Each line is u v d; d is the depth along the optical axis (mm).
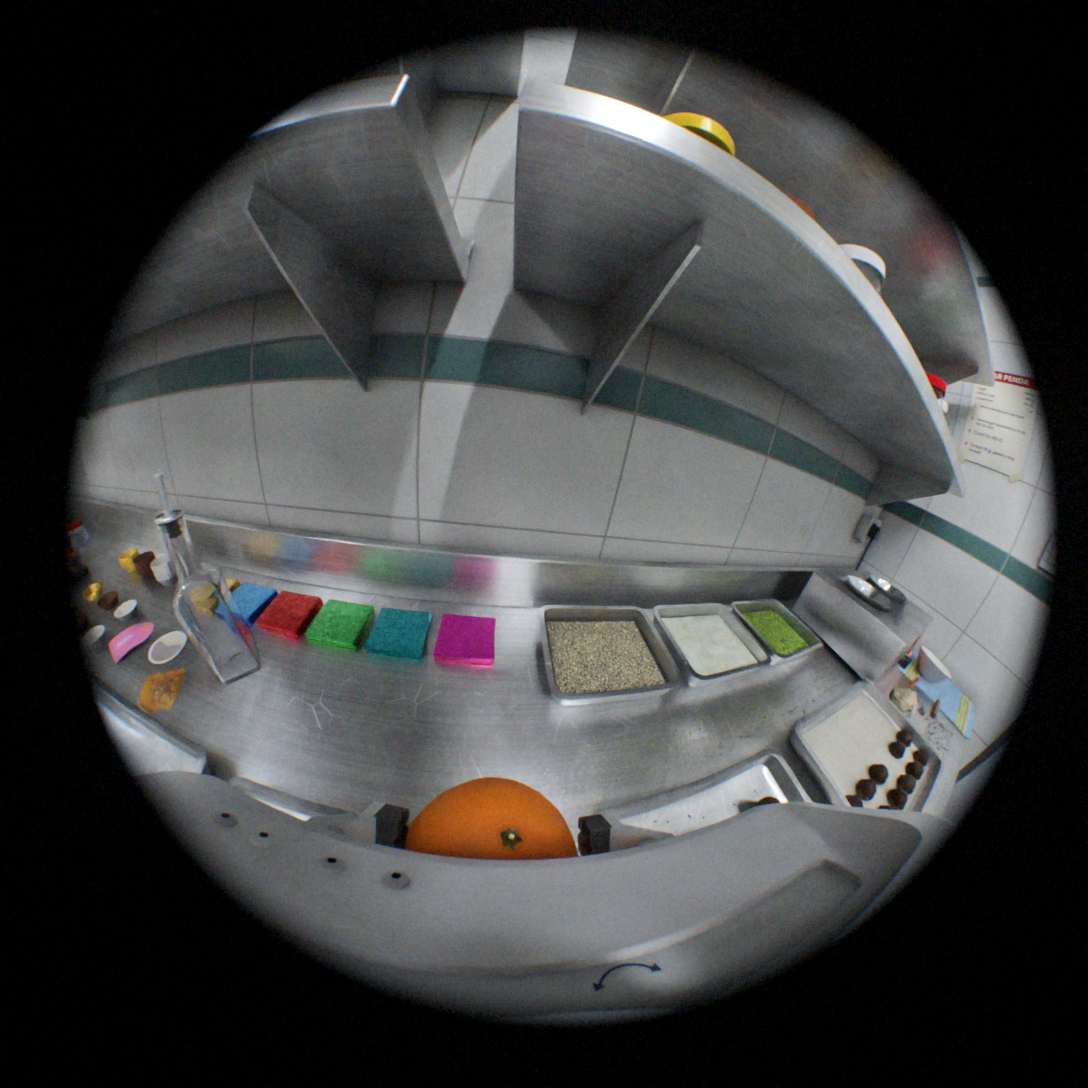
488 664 339
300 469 315
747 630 436
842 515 563
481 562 410
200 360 190
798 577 591
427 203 111
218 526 290
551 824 74
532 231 152
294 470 313
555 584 451
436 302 266
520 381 330
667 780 224
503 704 292
